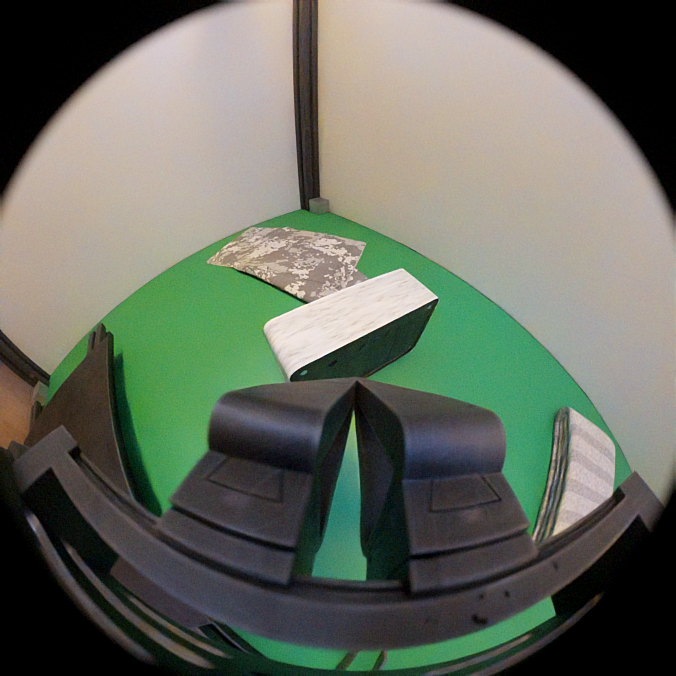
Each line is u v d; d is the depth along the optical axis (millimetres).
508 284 265
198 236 372
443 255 337
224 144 257
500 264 258
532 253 203
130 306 303
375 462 63
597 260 115
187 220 328
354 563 124
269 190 408
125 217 220
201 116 178
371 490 54
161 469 159
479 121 128
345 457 182
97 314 274
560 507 96
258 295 300
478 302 303
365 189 366
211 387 217
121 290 300
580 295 162
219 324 269
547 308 222
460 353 246
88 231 170
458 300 302
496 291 291
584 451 119
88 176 103
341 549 133
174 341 253
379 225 406
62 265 152
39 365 162
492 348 251
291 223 445
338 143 319
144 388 210
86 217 150
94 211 158
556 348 233
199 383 219
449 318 279
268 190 406
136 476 148
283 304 288
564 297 188
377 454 65
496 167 165
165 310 289
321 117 285
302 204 486
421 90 138
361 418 80
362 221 433
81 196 116
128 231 243
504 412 199
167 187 247
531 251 202
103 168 119
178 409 200
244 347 248
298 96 235
